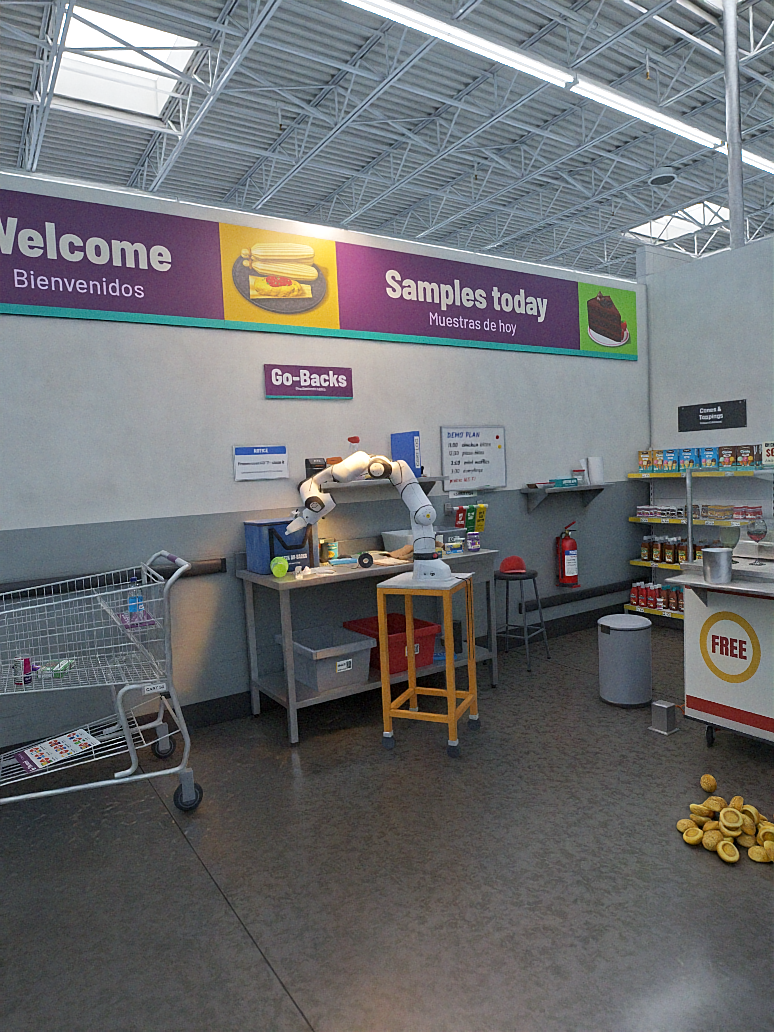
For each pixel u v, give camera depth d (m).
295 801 2.853
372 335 4.282
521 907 2.090
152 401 3.553
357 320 4.217
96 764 3.315
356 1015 1.697
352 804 2.805
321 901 2.170
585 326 5.389
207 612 3.754
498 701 3.943
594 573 5.557
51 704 3.323
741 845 2.352
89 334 3.370
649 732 3.380
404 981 1.806
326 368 4.108
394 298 4.366
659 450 5.537
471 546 4.101
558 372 5.250
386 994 1.763
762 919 1.965
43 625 3.294
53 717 3.330
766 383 5.029
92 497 3.403
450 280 4.616
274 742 3.498
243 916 2.111
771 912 1.993
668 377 5.727
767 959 1.804
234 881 2.300
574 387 5.356
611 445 5.628
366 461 3.310
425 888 2.213
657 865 2.267
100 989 1.819
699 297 5.427
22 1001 1.781
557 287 5.199
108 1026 1.689
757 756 3.040
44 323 3.255
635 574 5.860
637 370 5.793
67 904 2.203
